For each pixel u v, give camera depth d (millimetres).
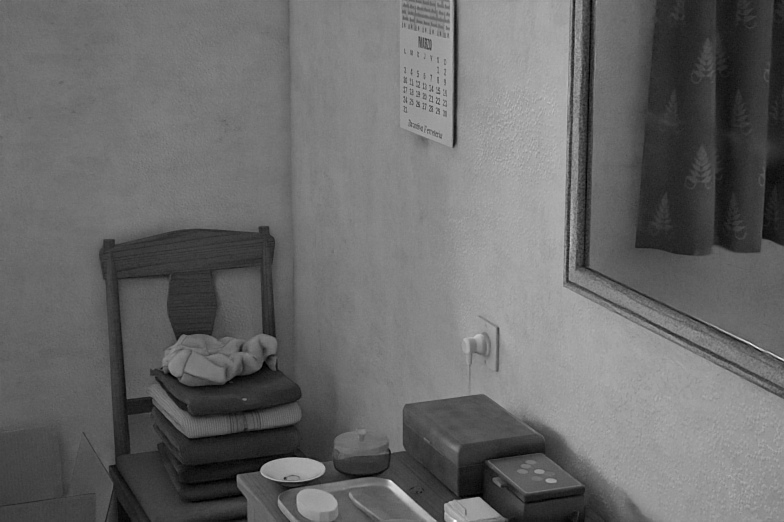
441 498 2468
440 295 2935
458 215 2826
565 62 2401
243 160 3650
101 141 3518
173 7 3511
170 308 3620
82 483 3494
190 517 3283
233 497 3356
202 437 3310
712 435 2110
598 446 2412
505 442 2464
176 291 3621
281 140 3673
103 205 3552
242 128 3632
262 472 2519
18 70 3416
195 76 3564
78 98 3478
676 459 2202
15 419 3587
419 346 3054
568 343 2474
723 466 2092
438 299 2945
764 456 2001
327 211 3486
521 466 2410
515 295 2637
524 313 2611
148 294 3637
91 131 3505
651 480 2272
